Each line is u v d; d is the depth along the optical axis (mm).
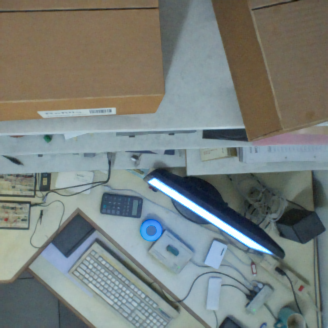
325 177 1693
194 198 1233
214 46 632
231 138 981
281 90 496
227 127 631
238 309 1682
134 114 613
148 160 1265
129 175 1665
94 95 482
